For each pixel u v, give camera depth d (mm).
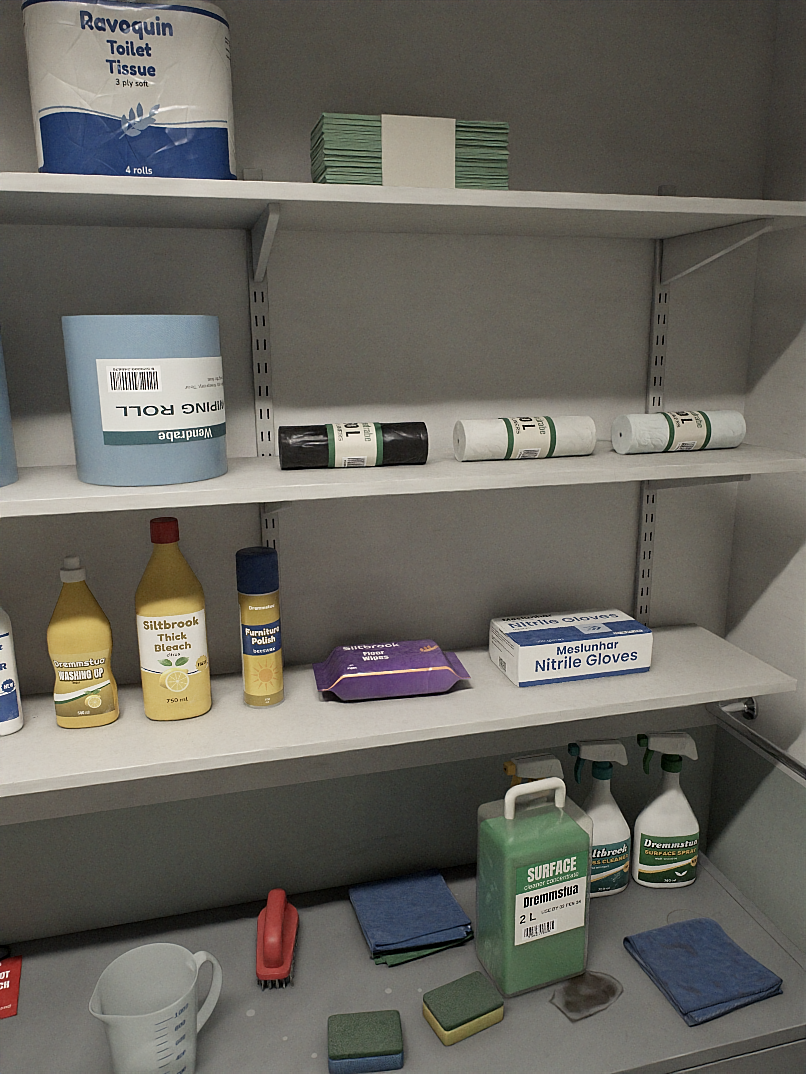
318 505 1239
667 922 1298
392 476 1001
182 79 903
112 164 905
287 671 1246
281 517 1228
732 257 1320
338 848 1379
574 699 1141
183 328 933
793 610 1305
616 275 1277
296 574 1254
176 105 907
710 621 1468
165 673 1068
